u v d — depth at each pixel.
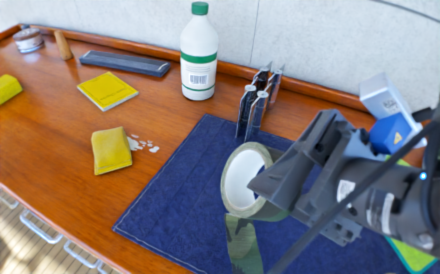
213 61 0.510
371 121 0.535
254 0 0.510
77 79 0.646
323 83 0.577
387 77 0.183
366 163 0.175
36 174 0.418
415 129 0.193
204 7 0.433
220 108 0.559
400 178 0.143
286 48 0.557
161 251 0.327
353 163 0.183
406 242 0.134
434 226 0.106
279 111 0.554
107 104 0.550
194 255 0.324
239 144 0.473
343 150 0.185
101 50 0.773
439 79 0.438
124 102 0.571
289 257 0.124
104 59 0.694
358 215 0.166
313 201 0.180
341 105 0.575
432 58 0.419
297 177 0.200
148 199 0.384
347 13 0.445
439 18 0.356
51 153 0.454
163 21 0.651
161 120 0.526
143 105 0.563
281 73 0.483
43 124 0.514
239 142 0.477
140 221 0.358
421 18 0.382
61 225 0.352
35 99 0.582
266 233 0.347
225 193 0.314
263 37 0.563
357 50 0.486
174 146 0.472
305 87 0.584
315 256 0.322
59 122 0.519
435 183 0.123
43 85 0.627
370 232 0.345
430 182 0.110
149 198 0.386
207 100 0.580
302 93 0.601
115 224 0.353
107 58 0.699
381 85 0.179
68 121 0.521
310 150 0.193
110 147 0.445
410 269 0.298
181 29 0.646
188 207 0.376
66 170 0.426
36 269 1.060
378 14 0.419
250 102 0.451
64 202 0.380
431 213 0.109
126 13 0.683
